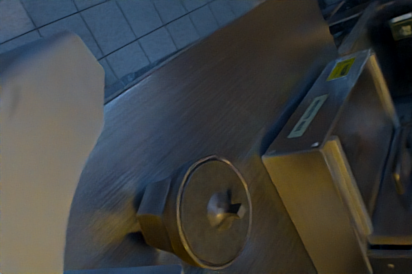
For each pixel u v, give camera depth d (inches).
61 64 3.10
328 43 28.72
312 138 16.77
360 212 17.24
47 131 2.53
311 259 19.73
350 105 19.10
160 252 13.04
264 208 18.22
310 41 26.10
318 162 15.94
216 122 16.64
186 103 15.41
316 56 26.40
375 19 45.18
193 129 15.45
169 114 14.58
